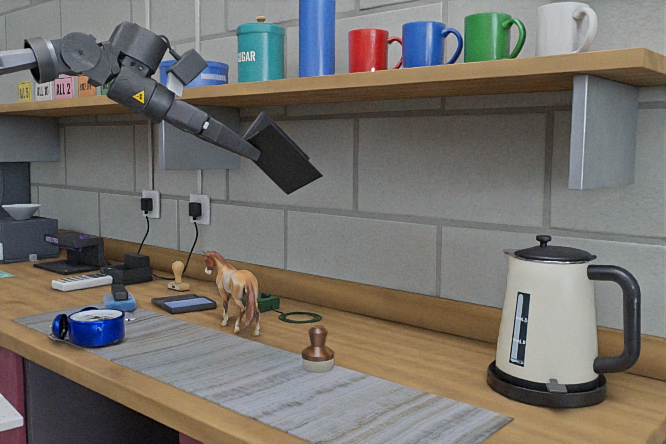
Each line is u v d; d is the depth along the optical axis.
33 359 1.233
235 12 1.700
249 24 1.418
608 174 0.985
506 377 1.000
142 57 0.926
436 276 1.358
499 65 0.939
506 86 1.078
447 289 1.341
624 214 1.102
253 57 1.424
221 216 1.799
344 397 0.975
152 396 0.981
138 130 2.035
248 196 1.721
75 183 2.317
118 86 0.916
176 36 1.872
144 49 0.926
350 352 1.200
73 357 1.159
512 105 1.218
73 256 2.074
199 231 1.868
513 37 1.207
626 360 0.940
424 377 1.072
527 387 0.971
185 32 1.844
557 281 0.955
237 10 1.694
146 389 1.009
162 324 1.368
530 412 0.932
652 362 1.071
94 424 1.450
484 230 1.276
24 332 1.311
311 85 1.180
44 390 1.356
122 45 0.918
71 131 2.308
